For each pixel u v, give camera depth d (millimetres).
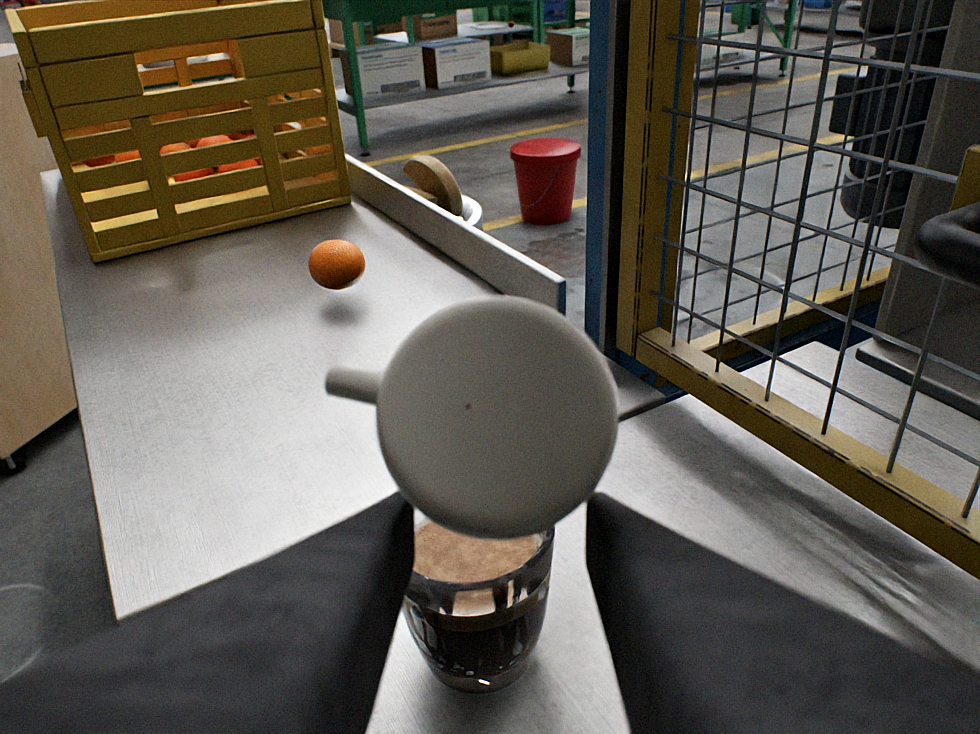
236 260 862
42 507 1627
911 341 621
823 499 462
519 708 351
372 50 4000
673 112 479
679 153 578
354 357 650
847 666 76
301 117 932
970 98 529
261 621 88
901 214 882
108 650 79
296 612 90
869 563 415
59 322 1778
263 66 879
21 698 69
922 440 507
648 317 570
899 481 409
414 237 892
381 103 3940
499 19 7381
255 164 1057
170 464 531
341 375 127
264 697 71
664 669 82
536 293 680
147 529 473
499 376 123
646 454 511
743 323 746
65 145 812
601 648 378
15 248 1642
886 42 811
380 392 125
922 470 480
